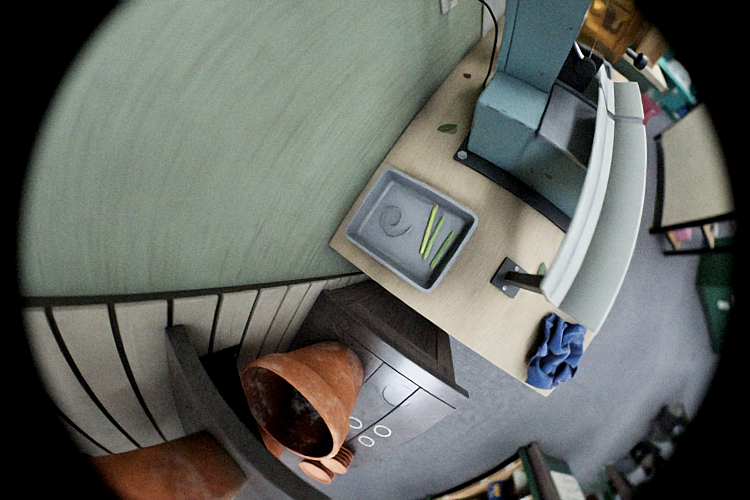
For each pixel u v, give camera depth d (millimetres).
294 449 242
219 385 197
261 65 104
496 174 310
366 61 184
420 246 356
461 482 835
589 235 132
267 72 114
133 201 76
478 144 285
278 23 79
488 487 626
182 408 142
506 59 150
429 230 345
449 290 337
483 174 321
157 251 117
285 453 539
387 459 1084
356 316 471
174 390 147
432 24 188
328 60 149
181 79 59
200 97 83
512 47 124
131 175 66
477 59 323
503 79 178
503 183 305
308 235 346
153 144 72
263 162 183
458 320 328
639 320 516
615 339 608
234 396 200
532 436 735
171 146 87
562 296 142
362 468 1145
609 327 649
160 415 130
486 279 317
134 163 64
